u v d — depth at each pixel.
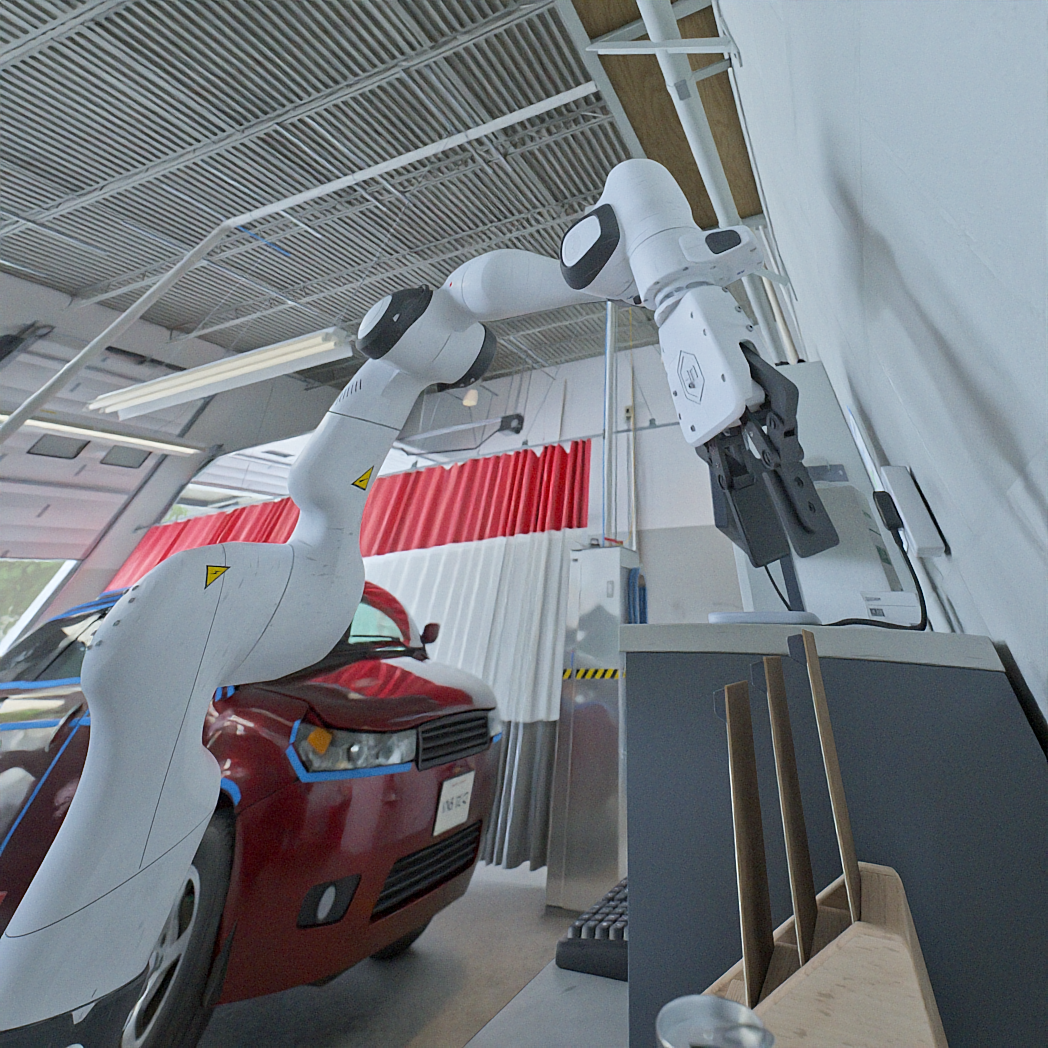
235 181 5.827
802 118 0.518
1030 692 0.447
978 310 0.247
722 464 0.317
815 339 1.488
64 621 4.030
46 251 7.540
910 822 0.424
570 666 4.117
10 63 5.197
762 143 1.076
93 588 7.851
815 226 0.682
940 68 0.202
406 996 2.748
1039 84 0.151
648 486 8.539
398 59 5.068
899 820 0.426
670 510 8.134
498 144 5.921
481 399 11.625
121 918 0.403
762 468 0.870
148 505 8.547
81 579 7.769
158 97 5.502
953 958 0.385
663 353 0.379
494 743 3.218
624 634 0.572
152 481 8.654
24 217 6.299
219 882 2.348
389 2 4.550
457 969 2.926
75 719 3.163
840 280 0.626
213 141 5.982
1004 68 0.164
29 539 7.403
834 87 0.361
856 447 1.344
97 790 0.429
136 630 0.456
